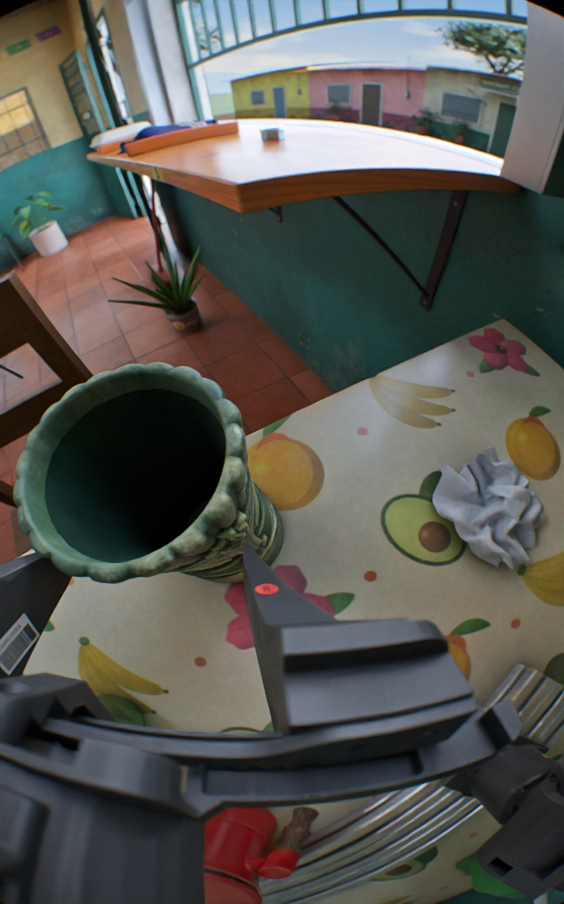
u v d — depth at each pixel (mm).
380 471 275
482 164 226
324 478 276
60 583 101
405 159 199
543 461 267
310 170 167
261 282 1142
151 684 207
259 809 139
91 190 2030
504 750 125
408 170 183
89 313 1576
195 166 203
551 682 156
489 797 89
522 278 333
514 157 160
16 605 77
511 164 170
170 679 209
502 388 306
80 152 1574
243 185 159
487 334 342
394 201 416
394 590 232
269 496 272
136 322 1482
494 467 241
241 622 229
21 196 1658
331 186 183
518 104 96
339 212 547
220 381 1263
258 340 1350
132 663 215
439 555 241
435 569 236
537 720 145
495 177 205
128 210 2202
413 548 245
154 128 355
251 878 55
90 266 1876
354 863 89
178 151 280
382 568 240
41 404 437
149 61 355
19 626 76
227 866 63
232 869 61
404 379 316
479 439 282
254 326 1392
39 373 1398
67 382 419
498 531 231
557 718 138
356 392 312
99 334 1473
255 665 213
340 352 969
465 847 89
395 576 237
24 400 416
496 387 307
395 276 560
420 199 372
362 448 286
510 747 126
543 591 216
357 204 489
